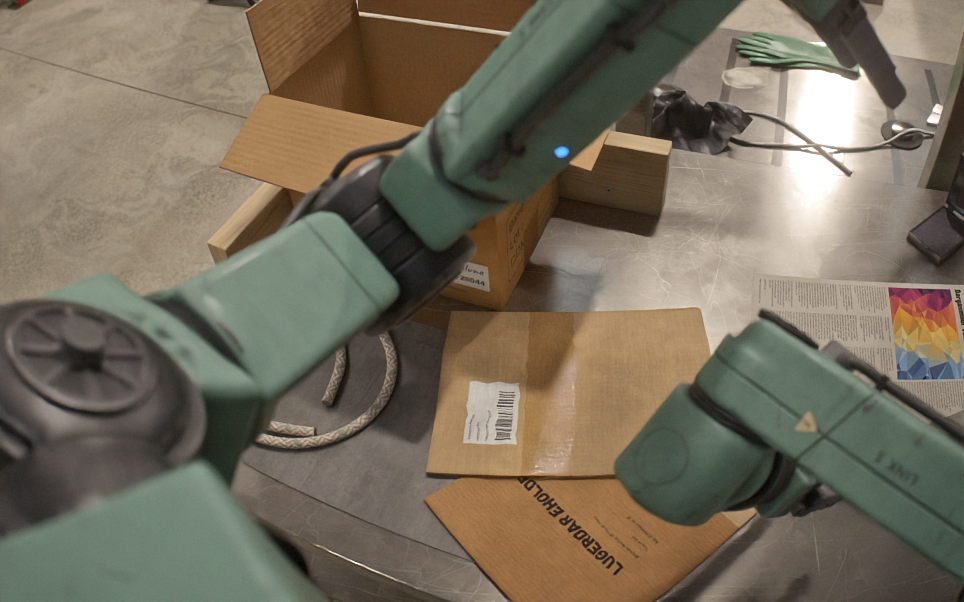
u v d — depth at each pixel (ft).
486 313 2.485
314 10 2.631
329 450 1.994
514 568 1.594
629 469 1.037
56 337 0.612
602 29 0.929
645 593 1.471
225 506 0.407
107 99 9.136
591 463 1.877
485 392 2.160
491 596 1.528
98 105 9.008
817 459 0.857
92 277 0.812
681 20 0.914
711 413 1.011
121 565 0.346
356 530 1.737
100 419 0.552
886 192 2.810
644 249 2.719
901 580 1.292
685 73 4.936
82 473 0.464
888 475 0.763
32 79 9.831
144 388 0.615
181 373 0.707
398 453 1.985
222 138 8.175
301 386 2.226
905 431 0.783
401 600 2.868
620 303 2.489
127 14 11.662
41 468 0.453
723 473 0.961
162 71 9.727
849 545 1.464
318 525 1.748
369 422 2.081
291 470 1.920
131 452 0.519
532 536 1.686
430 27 2.804
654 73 0.987
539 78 1.006
